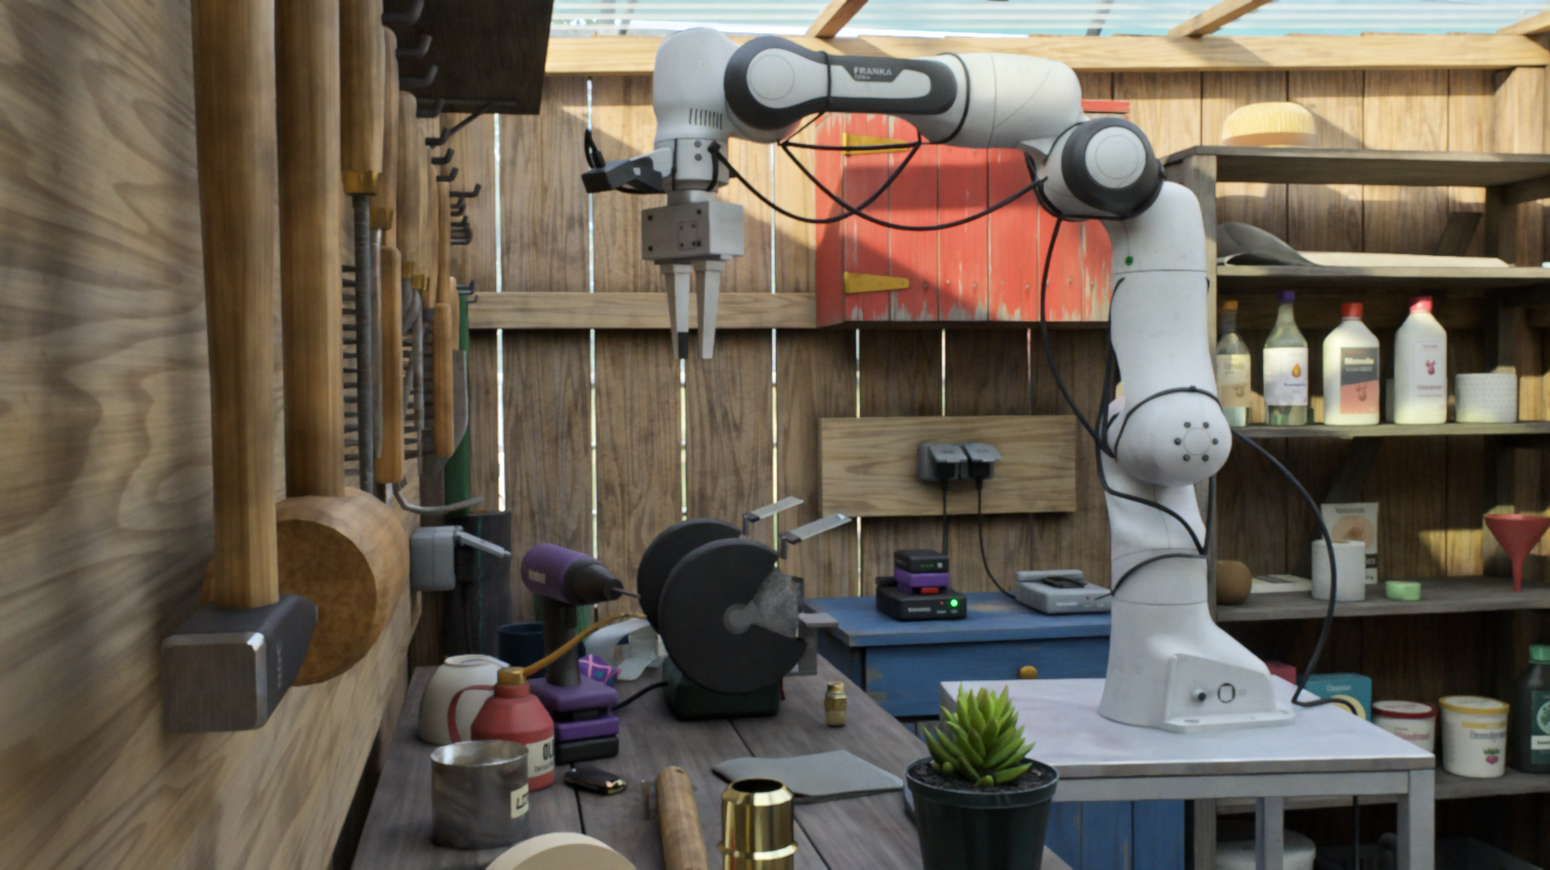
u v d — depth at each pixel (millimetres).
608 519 2782
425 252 1153
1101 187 1564
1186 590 1630
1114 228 1650
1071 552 2964
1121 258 1649
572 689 1547
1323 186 3049
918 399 2893
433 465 2096
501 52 1636
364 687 1218
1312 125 2725
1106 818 2512
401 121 1017
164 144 521
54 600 387
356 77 753
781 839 859
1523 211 3061
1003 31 5786
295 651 419
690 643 1631
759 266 2825
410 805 1375
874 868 1185
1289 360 2671
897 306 2585
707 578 1633
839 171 2590
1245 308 2974
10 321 356
